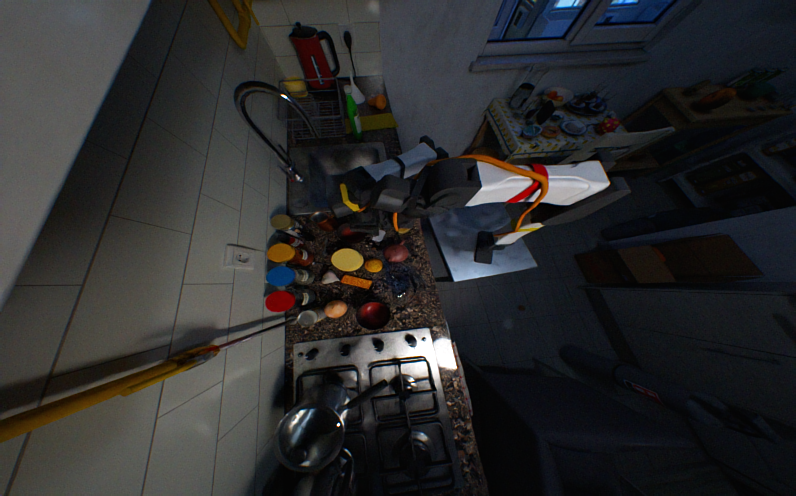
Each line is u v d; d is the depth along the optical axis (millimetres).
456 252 650
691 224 1553
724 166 1532
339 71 866
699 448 1175
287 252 492
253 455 379
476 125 1357
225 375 351
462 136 1450
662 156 1819
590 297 1467
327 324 561
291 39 710
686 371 995
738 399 851
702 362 936
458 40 855
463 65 959
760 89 1113
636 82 1155
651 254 1119
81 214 216
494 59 952
